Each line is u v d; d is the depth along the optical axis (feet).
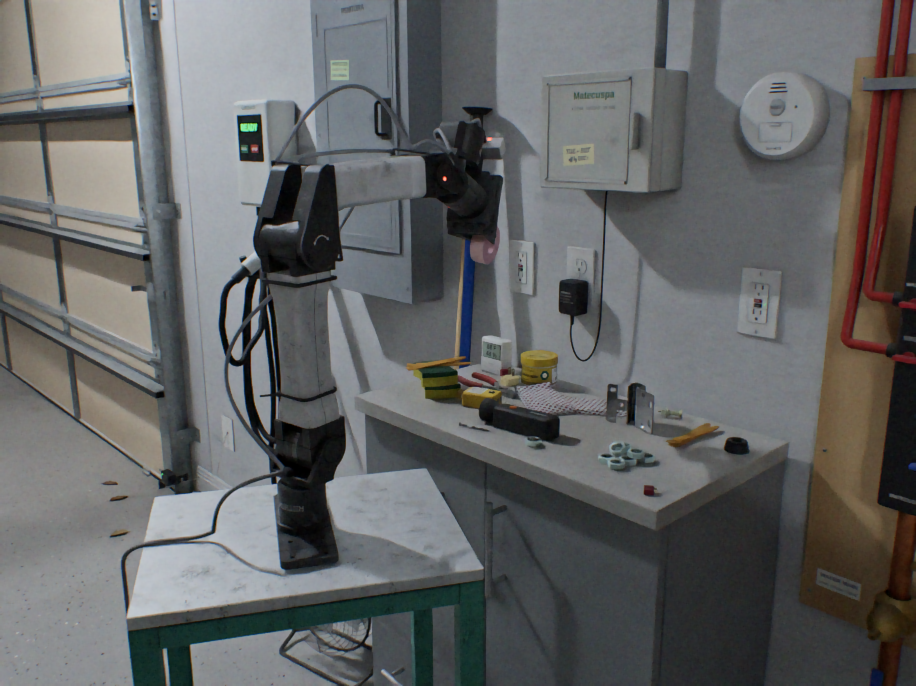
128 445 11.958
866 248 3.894
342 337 7.568
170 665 3.939
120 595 8.358
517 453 4.244
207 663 7.262
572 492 3.934
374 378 7.290
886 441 3.834
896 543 3.909
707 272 4.649
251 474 9.464
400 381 7.007
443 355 6.521
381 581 3.087
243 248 8.715
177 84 9.216
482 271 6.027
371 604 3.094
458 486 4.684
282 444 3.426
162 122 9.703
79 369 13.116
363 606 3.087
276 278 3.230
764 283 4.386
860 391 4.079
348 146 6.411
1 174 14.665
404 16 5.710
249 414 8.414
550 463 4.111
